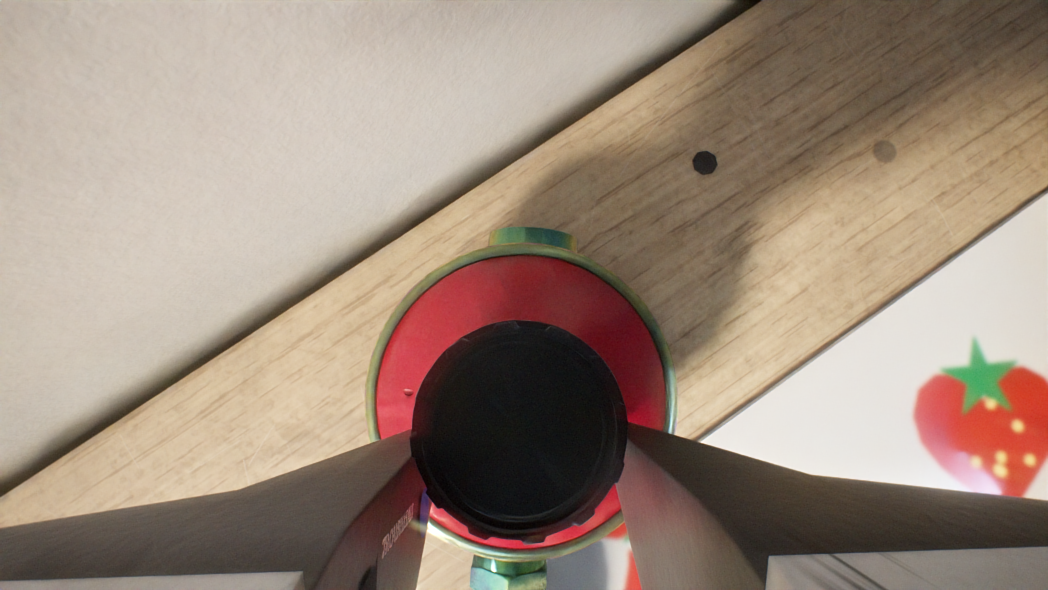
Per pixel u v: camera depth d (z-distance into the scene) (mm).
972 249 141
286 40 79
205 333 161
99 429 180
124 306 118
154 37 66
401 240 142
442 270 112
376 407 109
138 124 76
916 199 145
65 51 61
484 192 143
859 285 142
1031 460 135
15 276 89
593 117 146
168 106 76
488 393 69
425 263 141
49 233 84
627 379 104
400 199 161
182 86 75
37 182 74
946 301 139
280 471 135
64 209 82
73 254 92
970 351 138
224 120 86
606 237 142
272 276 154
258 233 126
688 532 51
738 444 135
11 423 136
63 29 58
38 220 81
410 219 182
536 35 122
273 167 106
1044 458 135
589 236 142
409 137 129
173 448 135
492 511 67
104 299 111
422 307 109
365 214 155
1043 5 151
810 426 135
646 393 106
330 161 117
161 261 111
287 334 139
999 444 136
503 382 69
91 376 140
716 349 140
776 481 54
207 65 74
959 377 137
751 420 135
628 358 105
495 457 68
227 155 94
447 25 99
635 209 143
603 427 68
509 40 117
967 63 149
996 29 150
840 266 142
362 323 139
